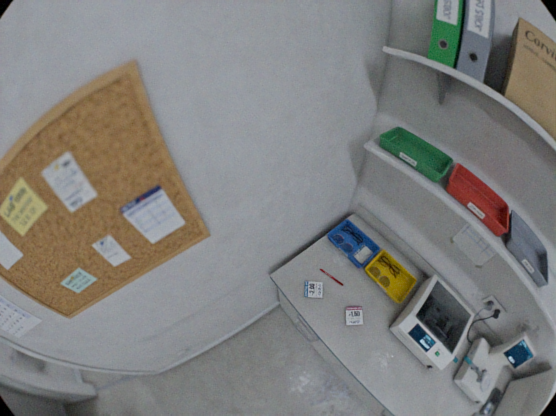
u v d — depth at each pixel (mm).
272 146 500
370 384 530
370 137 800
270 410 997
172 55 231
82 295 339
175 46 223
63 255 260
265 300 1336
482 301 511
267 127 451
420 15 312
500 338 393
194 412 939
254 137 448
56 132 161
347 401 994
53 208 209
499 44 155
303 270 914
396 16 380
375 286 824
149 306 574
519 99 143
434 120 508
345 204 1100
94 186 260
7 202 114
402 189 779
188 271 599
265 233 748
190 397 1034
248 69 328
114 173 278
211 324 1035
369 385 528
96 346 486
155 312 618
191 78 278
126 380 1016
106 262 357
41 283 224
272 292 1305
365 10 343
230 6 219
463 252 587
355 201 1100
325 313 768
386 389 499
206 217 510
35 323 220
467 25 153
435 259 743
